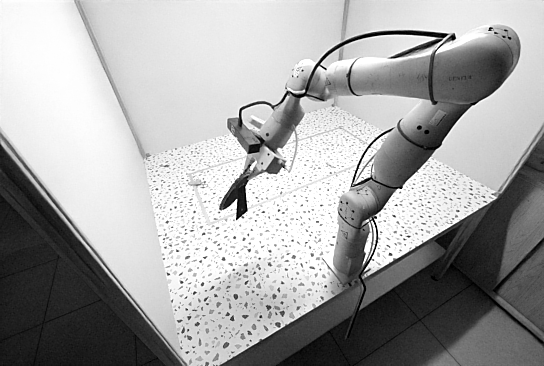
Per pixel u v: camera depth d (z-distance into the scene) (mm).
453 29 1103
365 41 1535
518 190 1163
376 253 922
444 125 453
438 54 352
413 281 1580
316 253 930
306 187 1222
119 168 744
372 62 446
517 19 915
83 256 312
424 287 1548
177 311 783
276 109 606
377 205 675
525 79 947
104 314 1483
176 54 1280
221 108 1548
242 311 777
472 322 1386
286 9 1417
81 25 969
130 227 630
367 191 682
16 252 1850
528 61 924
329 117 1812
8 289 1625
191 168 1376
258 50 1465
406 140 482
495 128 1081
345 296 1288
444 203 1108
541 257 1178
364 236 729
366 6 1452
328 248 946
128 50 1179
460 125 1203
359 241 739
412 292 1526
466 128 1183
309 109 1878
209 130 1588
